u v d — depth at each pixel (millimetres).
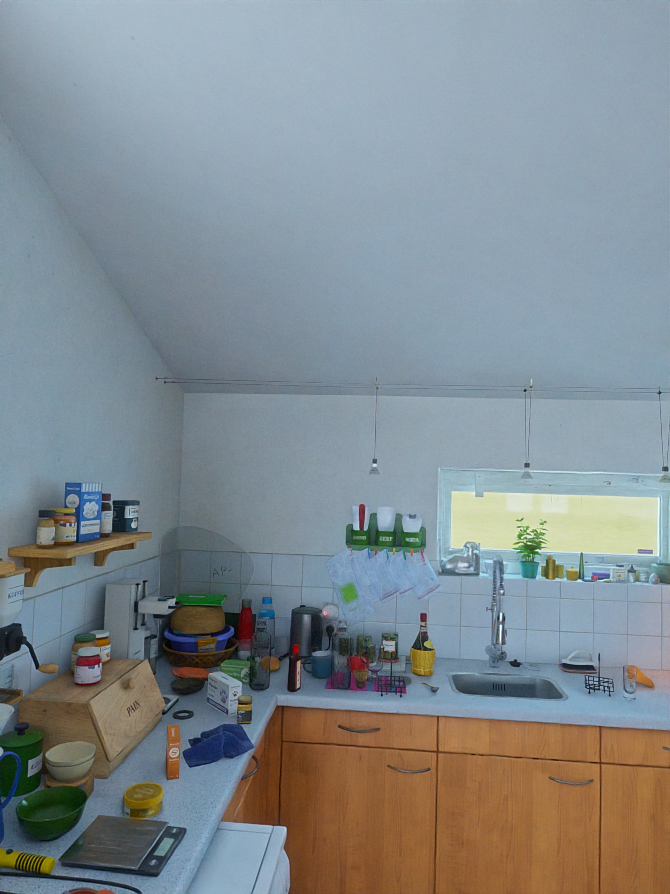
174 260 2068
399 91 1437
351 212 1812
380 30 1306
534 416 2870
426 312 2269
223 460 2988
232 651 2677
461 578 2853
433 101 1456
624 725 2175
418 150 1591
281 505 2952
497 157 1597
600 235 1843
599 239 1859
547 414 2865
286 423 2971
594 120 1479
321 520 2932
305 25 1306
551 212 1767
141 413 2500
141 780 1620
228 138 1590
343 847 2271
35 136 1619
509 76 1386
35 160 1695
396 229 1868
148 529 2610
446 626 2846
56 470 1866
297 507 2945
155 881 1220
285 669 2600
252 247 1983
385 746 2277
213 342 2557
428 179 1679
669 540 2962
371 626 2876
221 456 2990
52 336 1826
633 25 1267
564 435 2853
